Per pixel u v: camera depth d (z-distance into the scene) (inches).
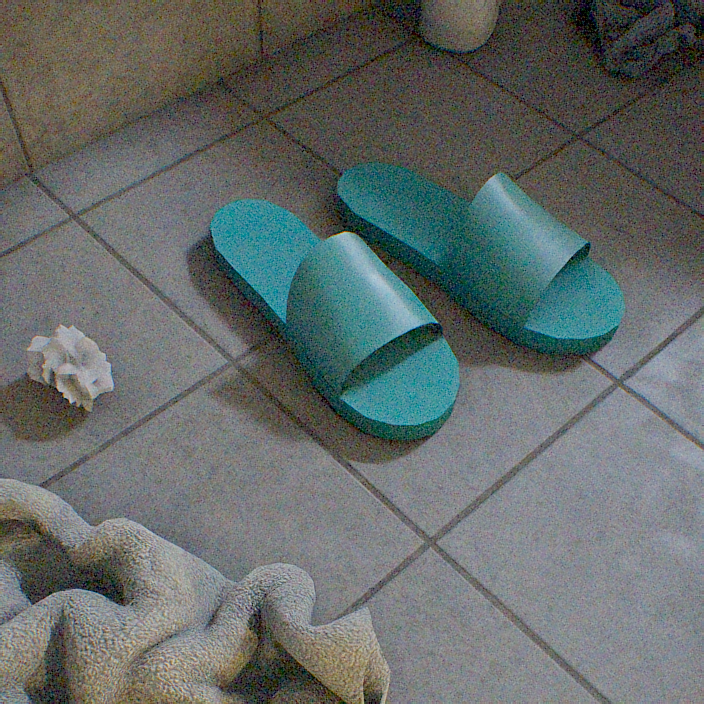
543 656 18.87
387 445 21.49
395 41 30.20
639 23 28.98
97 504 20.23
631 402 22.57
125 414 21.57
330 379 21.14
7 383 21.87
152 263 24.23
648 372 23.12
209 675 16.37
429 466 21.24
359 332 20.51
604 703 18.40
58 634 16.53
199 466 20.90
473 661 18.73
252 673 17.27
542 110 28.64
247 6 27.27
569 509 20.81
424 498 20.76
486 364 22.98
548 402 22.44
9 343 22.53
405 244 23.97
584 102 28.97
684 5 29.35
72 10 23.21
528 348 23.34
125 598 16.92
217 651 16.26
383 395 21.20
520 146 27.64
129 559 17.02
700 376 23.14
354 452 21.34
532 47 30.43
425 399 21.20
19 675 16.43
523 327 22.58
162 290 23.73
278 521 20.24
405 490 20.85
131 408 21.67
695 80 29.92
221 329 23.13
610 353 23.39
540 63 29.97
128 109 26.76
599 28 29.98
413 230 24.20
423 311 21.28
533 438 21.83
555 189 26.67
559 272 23.65
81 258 24.19
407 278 24.43
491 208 21.93
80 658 15.77
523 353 23.24
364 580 19.58
